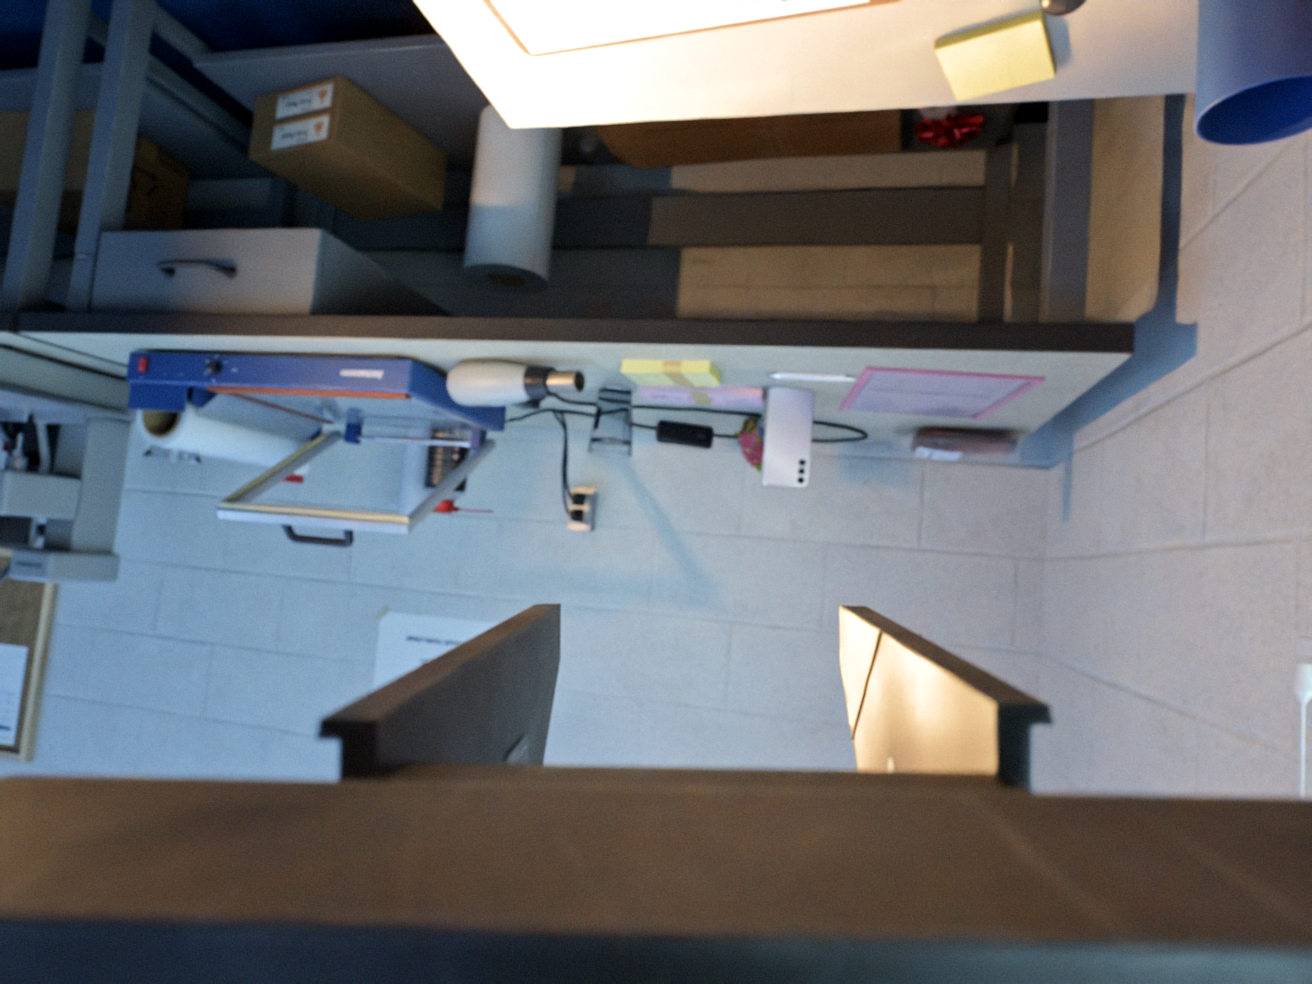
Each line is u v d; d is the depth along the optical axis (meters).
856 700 0.123
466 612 1.991
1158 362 1.116
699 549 1.869
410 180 1.802
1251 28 0.491
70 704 2.245
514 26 0.638
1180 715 0.967
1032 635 1.683
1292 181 0.790
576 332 1.153
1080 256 1.046
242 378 1.372
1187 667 0.957
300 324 1.266
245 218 2.149
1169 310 1.088
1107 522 1.293
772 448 1.299
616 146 1.794
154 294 1.378
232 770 2.102
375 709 0.063
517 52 0.676
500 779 0.063
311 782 0.052
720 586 1.849
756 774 0.064
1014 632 1.692
